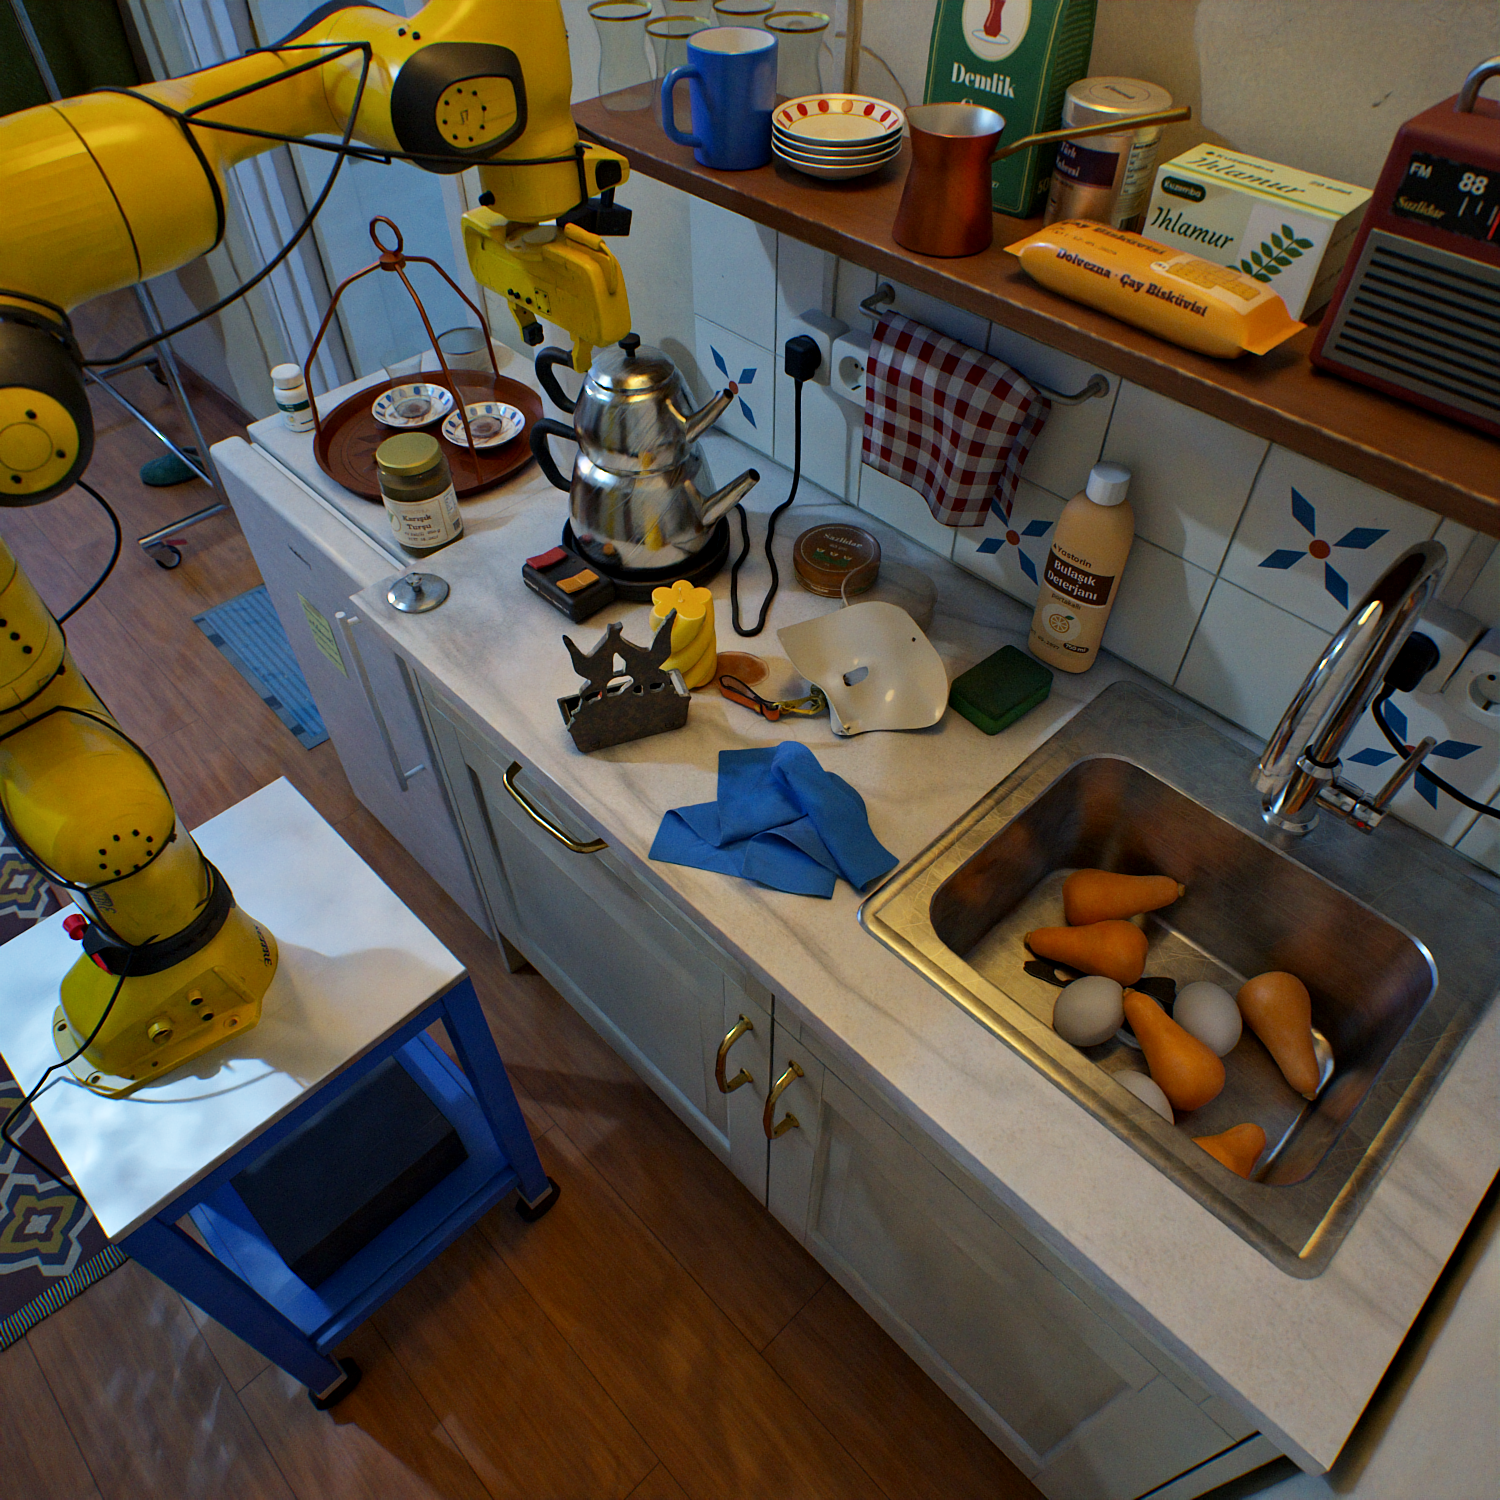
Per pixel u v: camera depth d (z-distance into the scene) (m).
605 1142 1.758
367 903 1.206
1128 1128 0.848
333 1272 1.415
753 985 1.106
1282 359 0.762
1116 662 1.209
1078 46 0.845
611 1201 1.695
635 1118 1.785
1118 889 1.135
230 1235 1.450
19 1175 1.716
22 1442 1.473
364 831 2.186
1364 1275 0.778
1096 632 1.148
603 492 1.201
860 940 0.969
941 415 1.120
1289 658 1.052
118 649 2.550
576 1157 1.742
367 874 1.232
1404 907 0.987
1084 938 1.111
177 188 0.689
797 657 1.133
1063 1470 1.204
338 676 1.739
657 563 1.248
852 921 0.982
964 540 1.290
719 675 1.195
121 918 0.973
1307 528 0.968
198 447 2.630
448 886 1.980
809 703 1.167
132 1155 1.016
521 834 1.437
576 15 1.301
